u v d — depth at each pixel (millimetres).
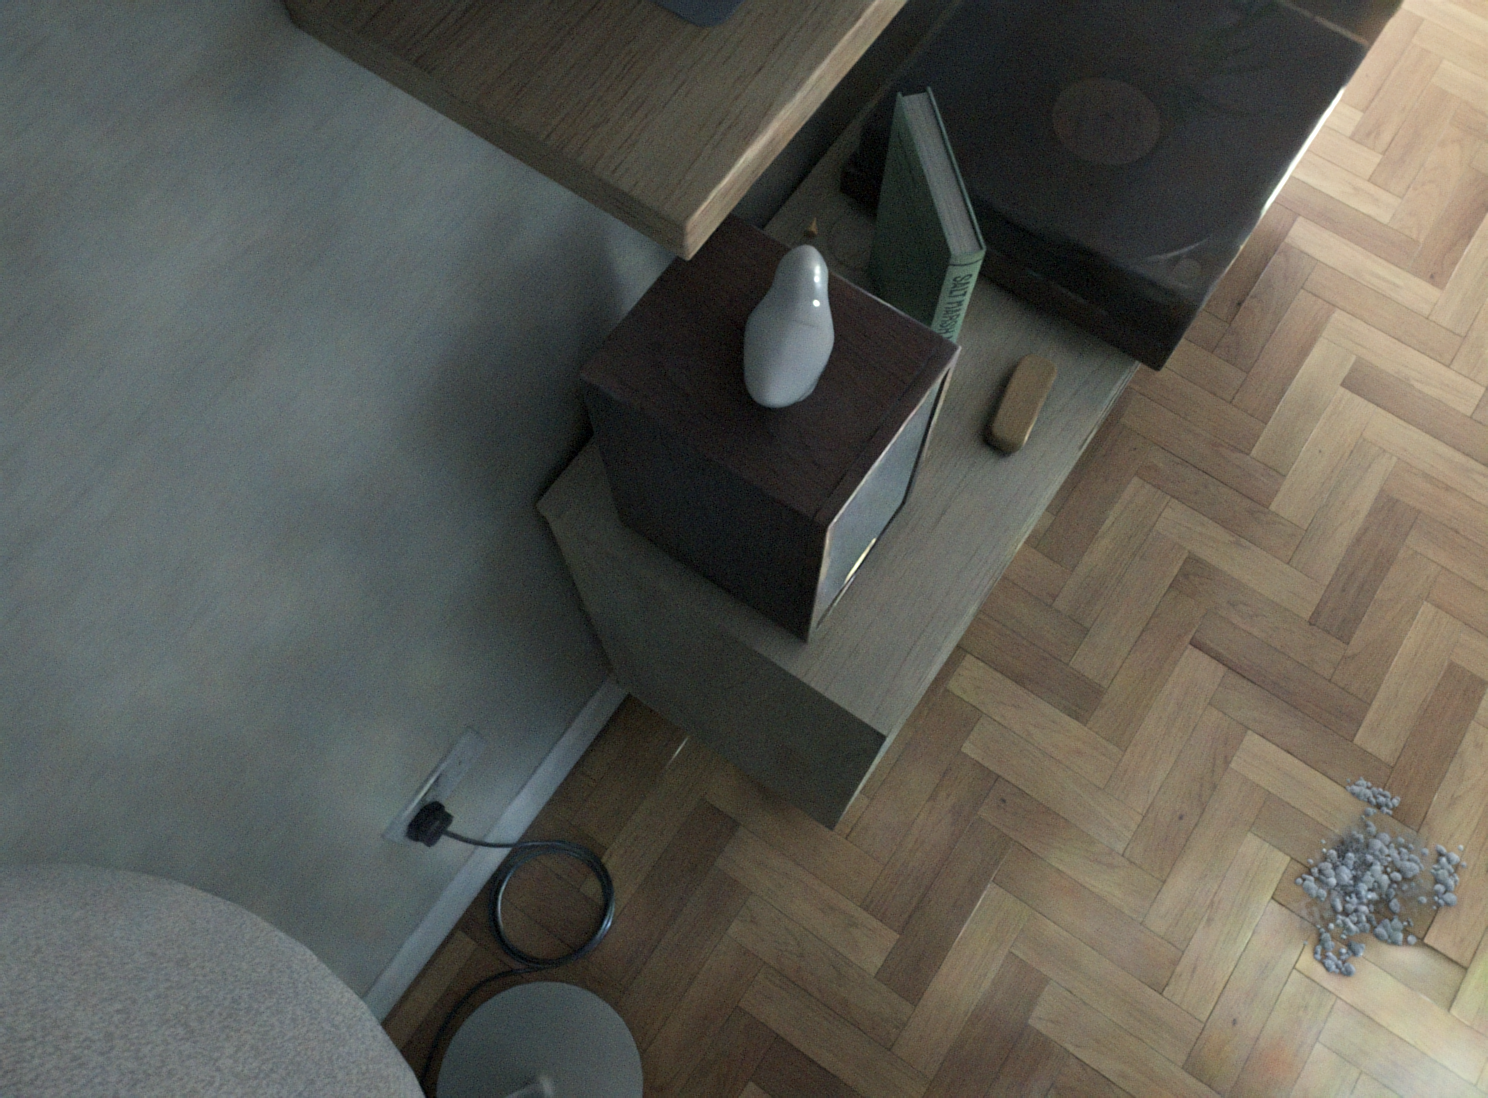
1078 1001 1649
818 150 1201
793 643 989
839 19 502
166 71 482
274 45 522
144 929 404
